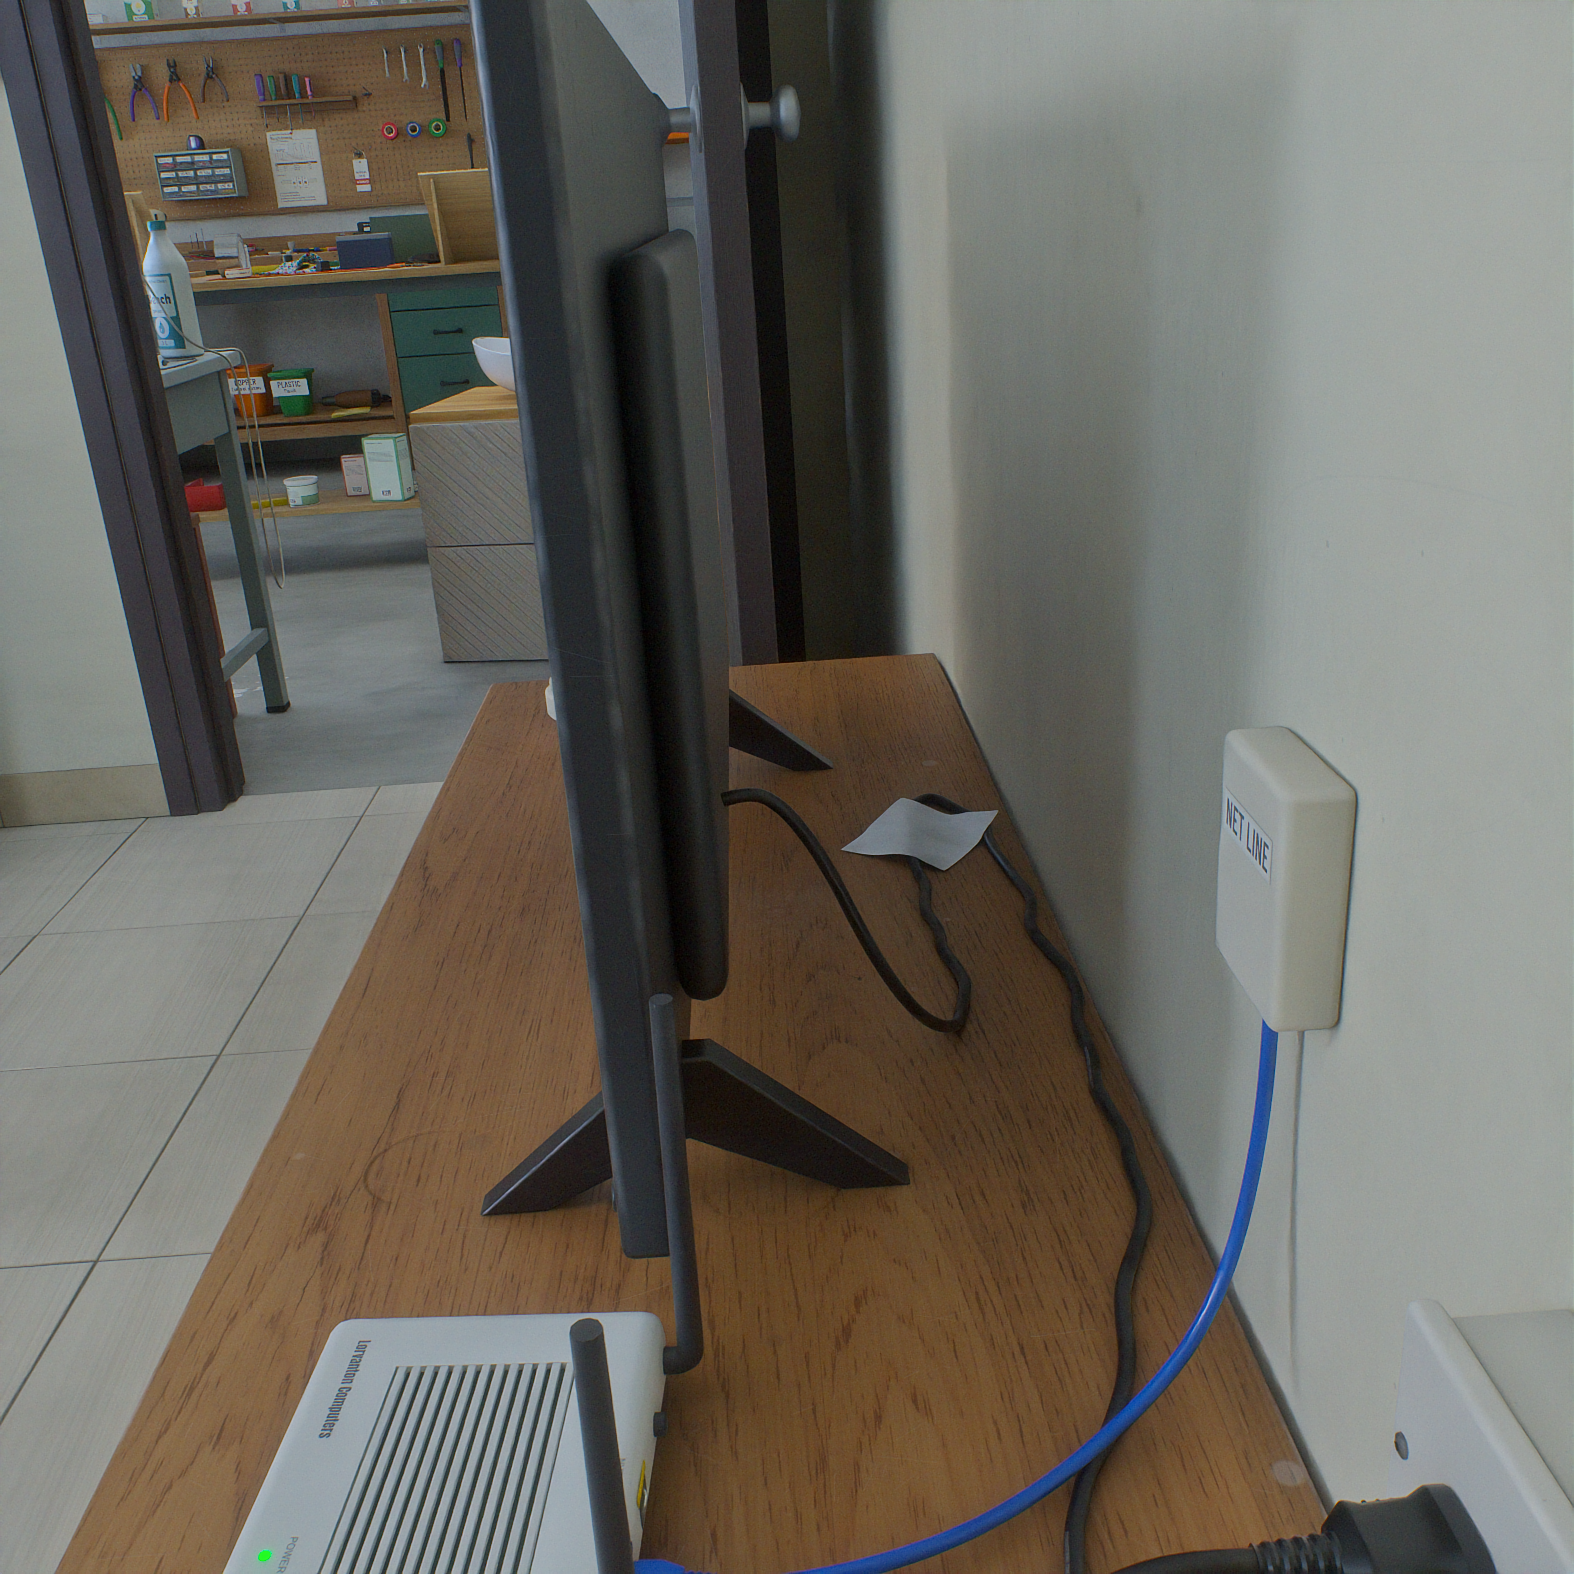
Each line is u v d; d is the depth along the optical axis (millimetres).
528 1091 758
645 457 565
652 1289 614
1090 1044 754
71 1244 1581
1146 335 628
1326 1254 489
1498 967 358
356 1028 829
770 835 1044
